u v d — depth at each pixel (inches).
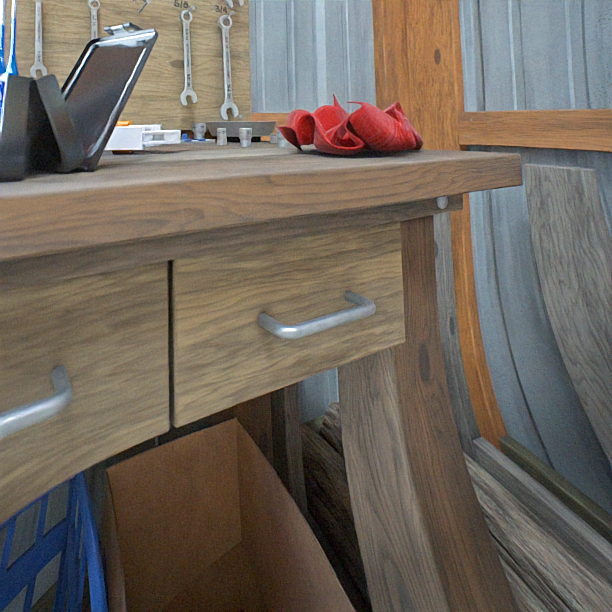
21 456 11.66
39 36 30.23
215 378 14.44
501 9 43.56
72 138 13.57
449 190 17.31
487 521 35.30
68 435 12.20
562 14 39.55
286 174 13.54
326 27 47.43
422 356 20.42
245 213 12.72
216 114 37.64
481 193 45.55
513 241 42.38
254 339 15.25
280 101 43.81
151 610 27.71
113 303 13.01
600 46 37.67
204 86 37.25
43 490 11.89
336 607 23.17
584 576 33.43
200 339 14.28
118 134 21.53
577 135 37.32
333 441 39.09
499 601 20.25
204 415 14.17
